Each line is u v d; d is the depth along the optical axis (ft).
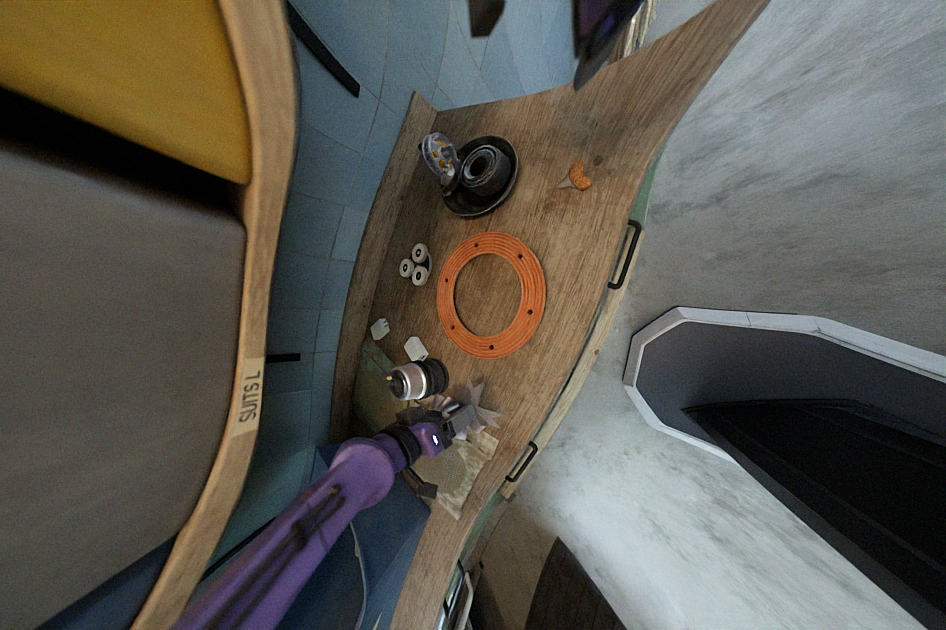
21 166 0.515
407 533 1.758
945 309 2.390
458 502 1.770
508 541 4.518
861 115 2.602
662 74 1.112
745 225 2.747
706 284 2.859
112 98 0.520
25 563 0.753
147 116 0.535
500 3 0.606
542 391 1.459
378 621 1.876
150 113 0.536
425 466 1.952
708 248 2.866
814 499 1.472
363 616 1.455
